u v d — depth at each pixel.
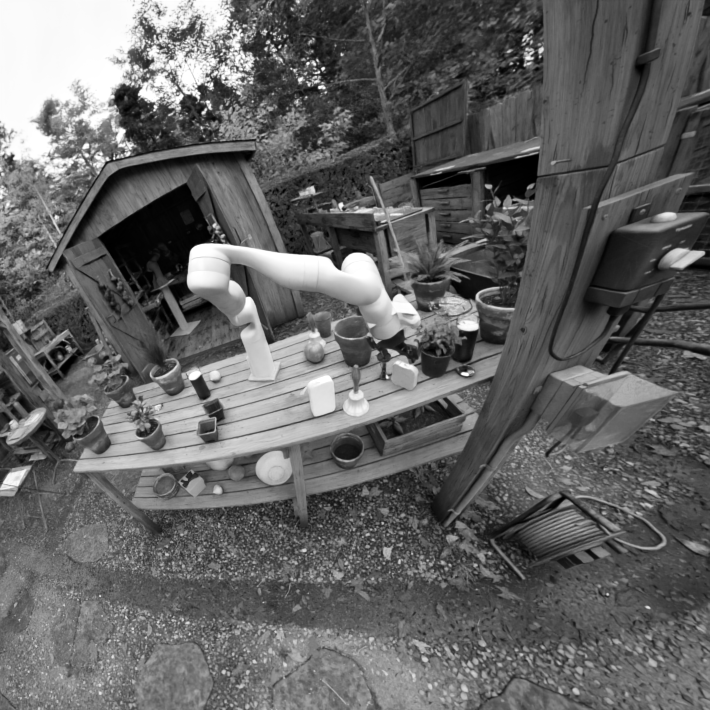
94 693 0.585
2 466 3.307
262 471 1.039
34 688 0.641
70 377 5.448
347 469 0.790
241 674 0.494
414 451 0.621
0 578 1.442
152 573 1.106
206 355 3.009
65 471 2.448
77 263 2.330
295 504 0.834
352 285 0.313
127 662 0.690
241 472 1.064
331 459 0.882
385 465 0.676
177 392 1.157
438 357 0.383
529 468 0.361
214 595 0.851
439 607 0.326
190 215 3.874
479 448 0.341
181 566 1.076
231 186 1.989
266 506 1.134
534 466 0.351
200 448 0.800
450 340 0.361
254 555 0.932
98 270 2.567
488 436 0.311
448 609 0.307
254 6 7.136
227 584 0.872
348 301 0.344
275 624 0.608
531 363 0.186
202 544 1.139
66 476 2.362
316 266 0.347
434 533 0.493
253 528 1.066
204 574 0.978
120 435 1.121
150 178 2.156
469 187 1.099
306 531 0.885
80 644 0.826
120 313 2.691
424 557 0.463
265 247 2.220
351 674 0.336
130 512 1.216
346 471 0.782
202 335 3.563
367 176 2.673
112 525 1.549
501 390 0.268
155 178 2.144
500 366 0.265
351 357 0.644
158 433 0.865
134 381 3.498
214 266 0.440
